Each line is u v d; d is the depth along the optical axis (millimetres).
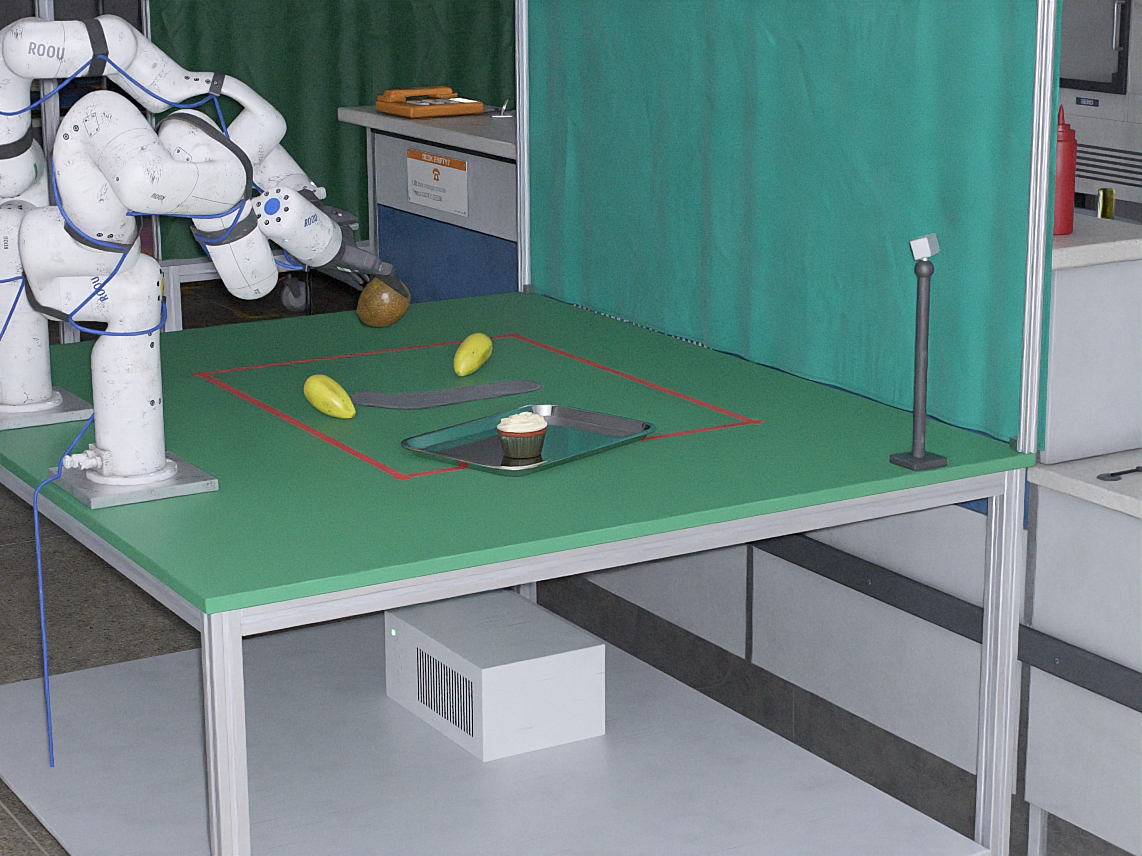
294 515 3082
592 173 4378
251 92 3574
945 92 3468
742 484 3217
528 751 3902
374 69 5778
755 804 3683
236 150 2979
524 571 2981
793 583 4398
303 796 3727
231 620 2773
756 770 3819
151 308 3143
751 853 3504
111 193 2959
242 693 2801
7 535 5969
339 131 5773
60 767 3852
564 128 4441
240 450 3418
